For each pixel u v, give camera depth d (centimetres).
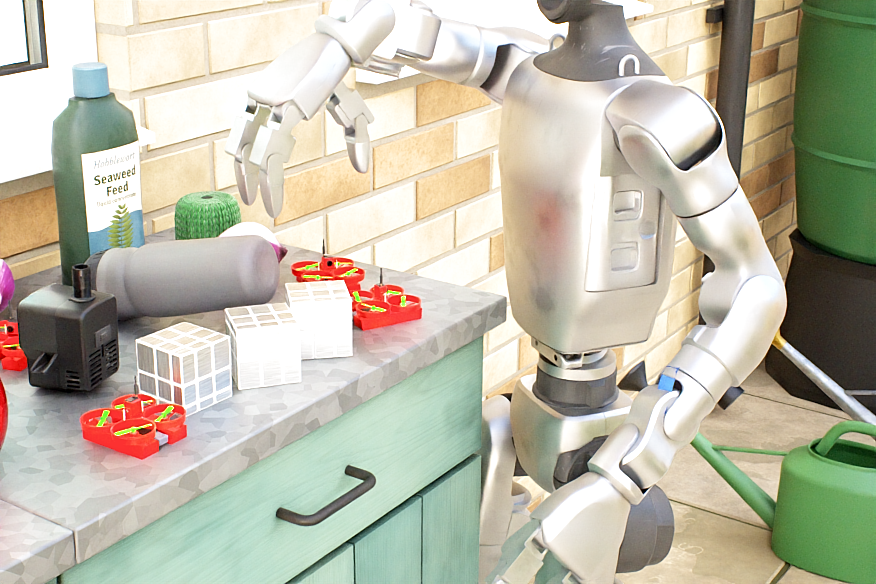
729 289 128.0
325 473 124.7
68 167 135.4
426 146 209.5
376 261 204.2
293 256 154.9
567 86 131.3
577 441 142.1
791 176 359.4
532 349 252.9
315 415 118.0
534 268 138.6
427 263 217.0
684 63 285.8
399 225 207.5
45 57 153.2
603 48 132.2
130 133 139.6
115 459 106.5
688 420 125.3
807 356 327.8
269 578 120.6
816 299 324.5
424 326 134.4
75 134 134.6
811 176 319.3
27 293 142.4
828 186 314.2
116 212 139.8
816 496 250.9
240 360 118.6
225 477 109.3
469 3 220.8
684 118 122.4
